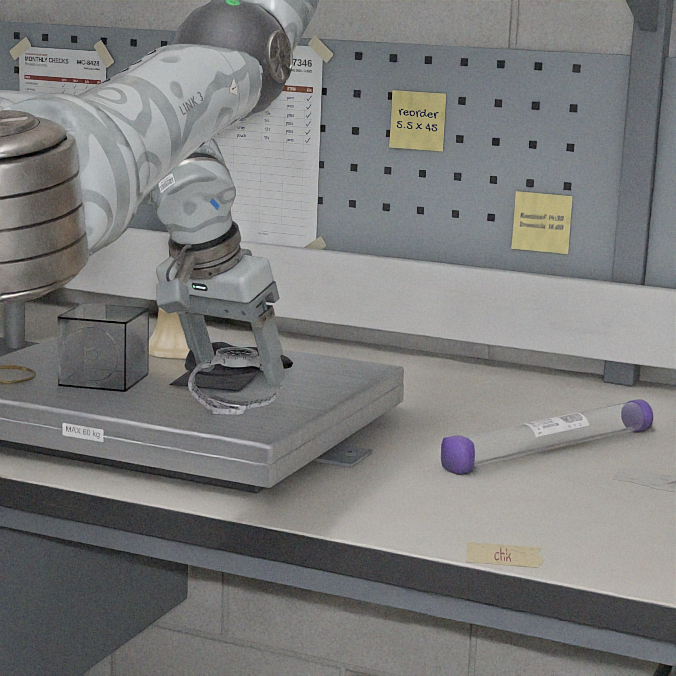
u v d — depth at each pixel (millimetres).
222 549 1392
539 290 1926
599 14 1912
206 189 1369
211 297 1431
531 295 1932
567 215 1927
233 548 1387
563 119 1906
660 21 1820
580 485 1524
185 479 1487
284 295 2075
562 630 1312
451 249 2001
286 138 2063
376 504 1443
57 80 2192
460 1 1981
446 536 1365
